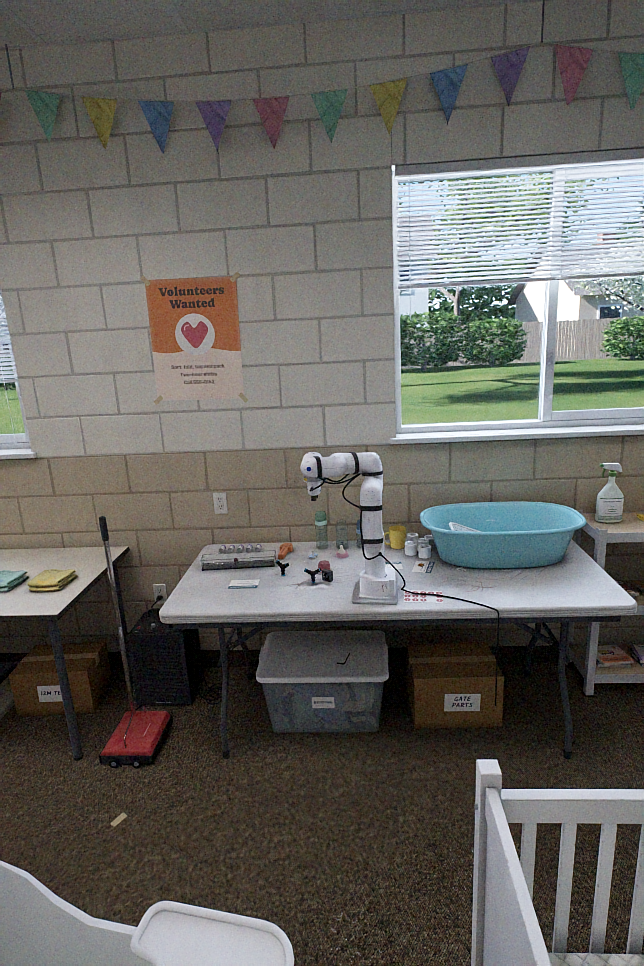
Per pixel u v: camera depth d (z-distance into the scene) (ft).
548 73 7.656
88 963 3.596
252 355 8.875
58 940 3.613
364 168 8.094
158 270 8.622
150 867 6.497
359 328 8.676
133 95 8.016
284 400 9.033
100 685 9.589
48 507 9.761
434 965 5.348
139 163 8.242
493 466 9.122
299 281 8.546
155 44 7.833
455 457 9.117
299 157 8.103
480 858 3.912
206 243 8.481
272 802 7.310
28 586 8.323
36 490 9.694
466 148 7.945
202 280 8.616
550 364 8.942
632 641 9.793
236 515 9.600
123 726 8.514
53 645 7.728
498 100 7.771
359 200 8.208
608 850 3.891
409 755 7.988
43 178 8.371
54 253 8.650
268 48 7.766
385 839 6.695
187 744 8.437
